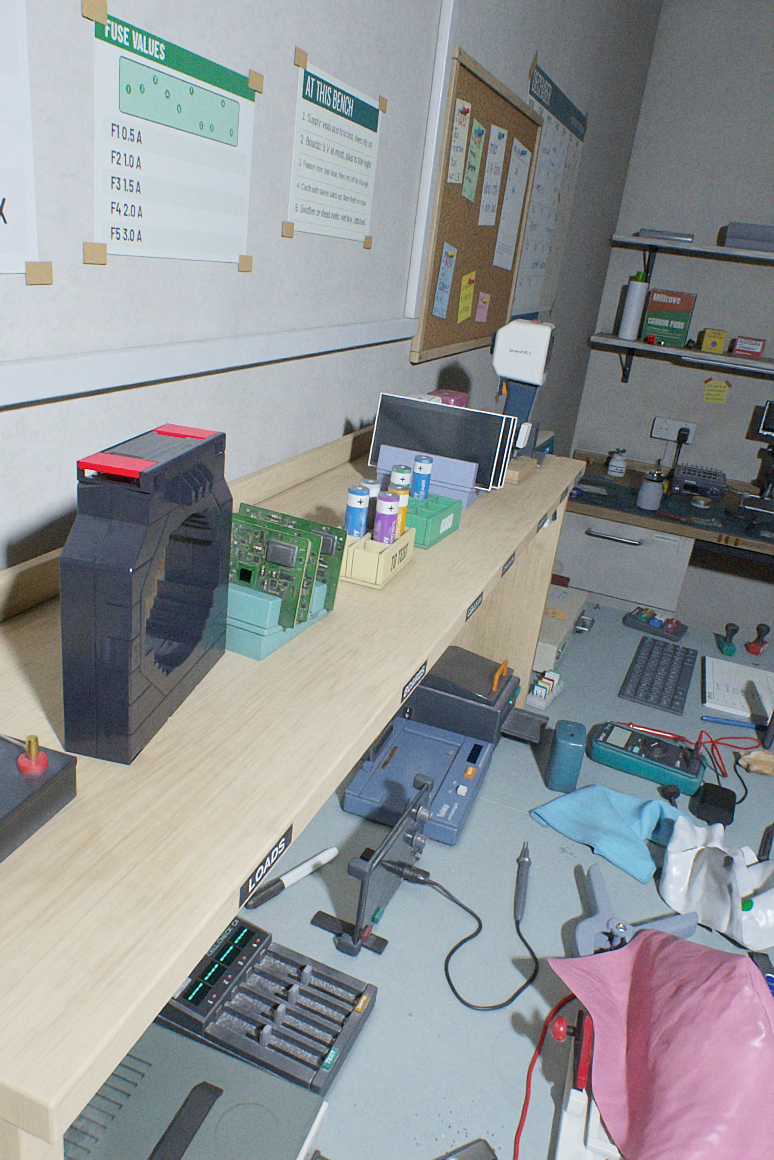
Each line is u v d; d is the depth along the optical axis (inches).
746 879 39.90
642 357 119.29
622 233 115.23
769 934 36.98
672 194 111.64
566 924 37.41
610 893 39.60
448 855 40.69
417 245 46.01
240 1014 30.09
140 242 25.32
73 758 15.51
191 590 20.17
